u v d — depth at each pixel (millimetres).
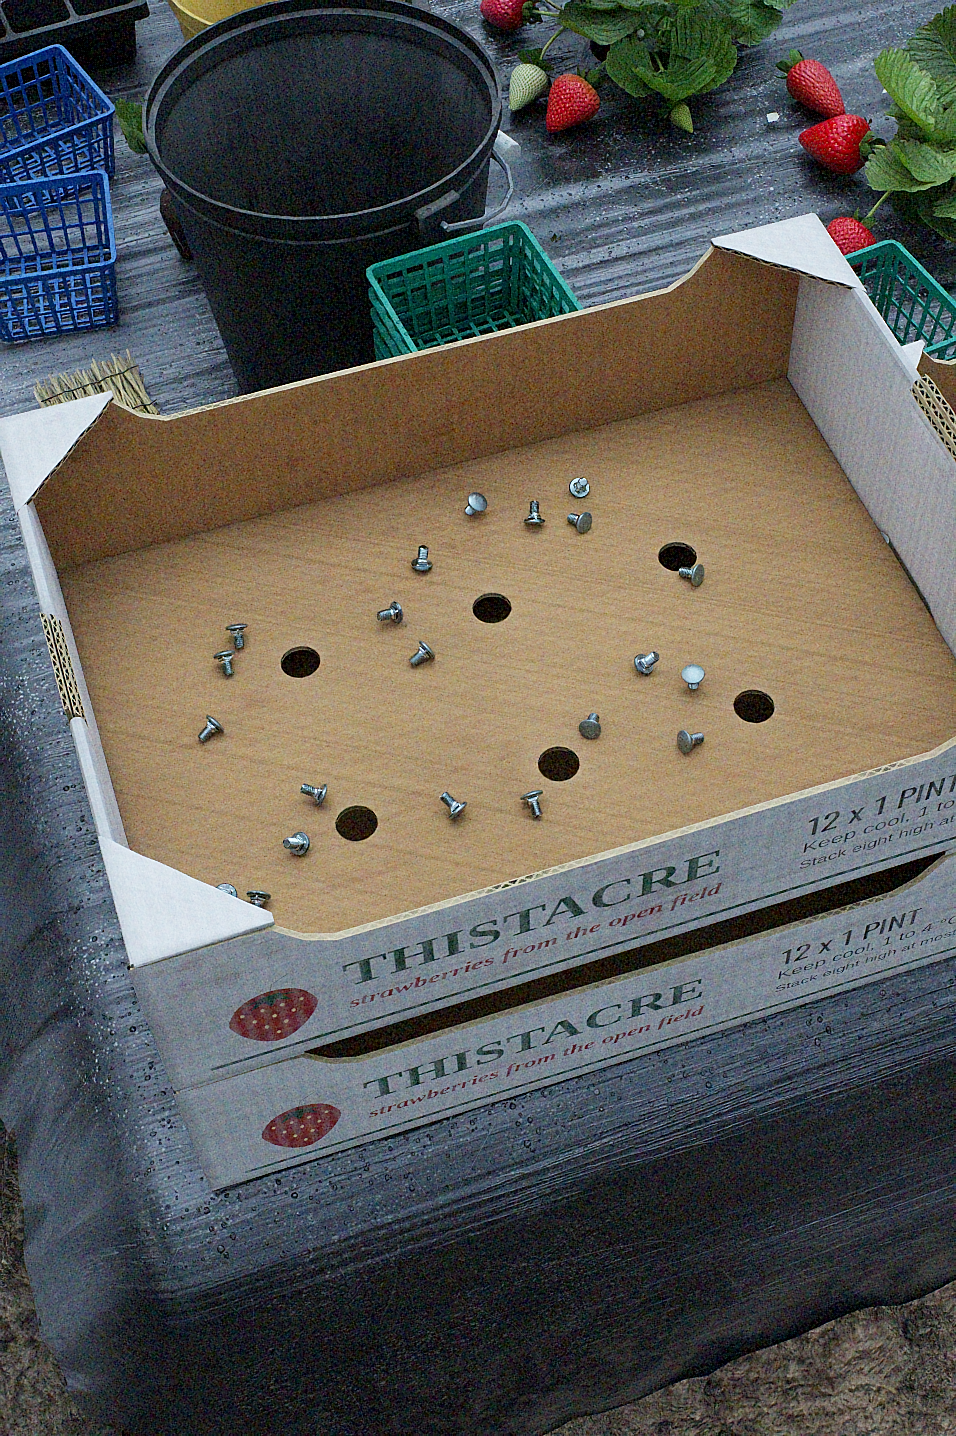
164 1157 1031
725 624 1058
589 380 1115
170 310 1411
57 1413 1181
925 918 1029
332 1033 917
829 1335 1175
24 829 1169
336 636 1062
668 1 1456
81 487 1053
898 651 1045
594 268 1423
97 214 1428
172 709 1038
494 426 1119
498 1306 1086
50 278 1348
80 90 1490
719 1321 1151
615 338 1095
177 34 1604
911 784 908
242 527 1112
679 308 1092
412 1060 969
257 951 835
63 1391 1179
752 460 1128
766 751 1010
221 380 1369
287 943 838
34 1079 1141
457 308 1214
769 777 1001
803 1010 1073
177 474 1069
